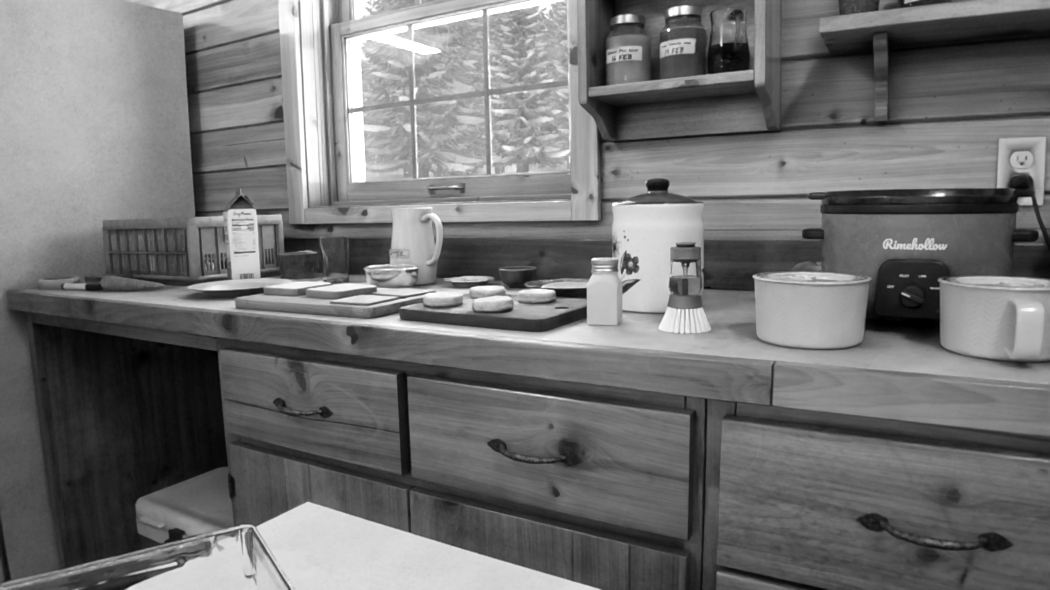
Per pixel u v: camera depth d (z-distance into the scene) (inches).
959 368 26.43
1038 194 41.97
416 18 70.17
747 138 51.20
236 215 62.70
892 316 33.53
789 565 29.32
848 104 47.32
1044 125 41.52
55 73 68.55
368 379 40.91
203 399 82.92
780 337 31.31
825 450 27.99
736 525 30.35
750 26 49.37
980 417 24.43
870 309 34.87
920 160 45.46
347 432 42.42
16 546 67.02
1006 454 24.64
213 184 84.33
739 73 44.77
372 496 42.00
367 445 41.66
